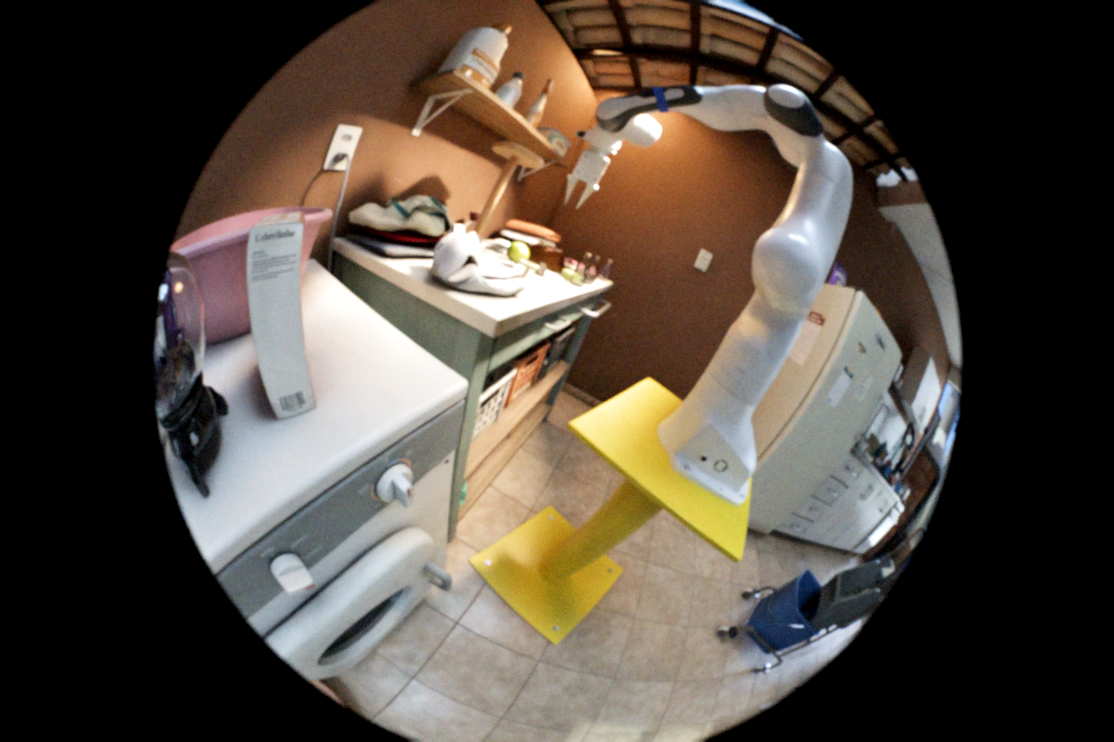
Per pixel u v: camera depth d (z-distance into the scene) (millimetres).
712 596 718
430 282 358
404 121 389
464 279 350
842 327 636
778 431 909
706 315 1387
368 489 160
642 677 360
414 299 394
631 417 444
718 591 743
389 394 194
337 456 124
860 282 796
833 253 182
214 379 72
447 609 504
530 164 620
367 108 265
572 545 599
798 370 915
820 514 872
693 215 1213
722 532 258
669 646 491
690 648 465
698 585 782
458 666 321
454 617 487
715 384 342
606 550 536
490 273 425
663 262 1382
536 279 617
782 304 230
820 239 179
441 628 432
